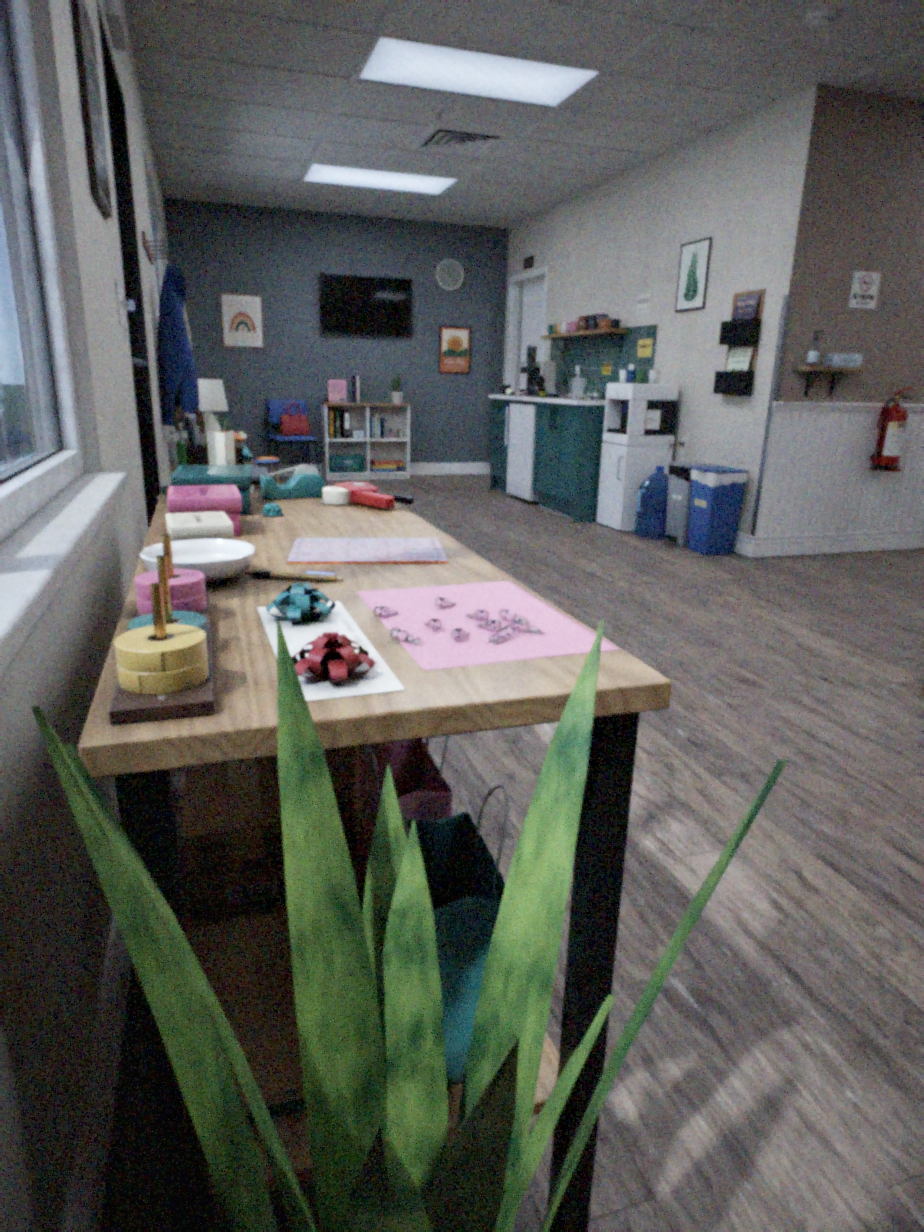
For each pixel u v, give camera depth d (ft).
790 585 13.809
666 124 15.774
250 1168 1.774
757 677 9.382
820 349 15.052
